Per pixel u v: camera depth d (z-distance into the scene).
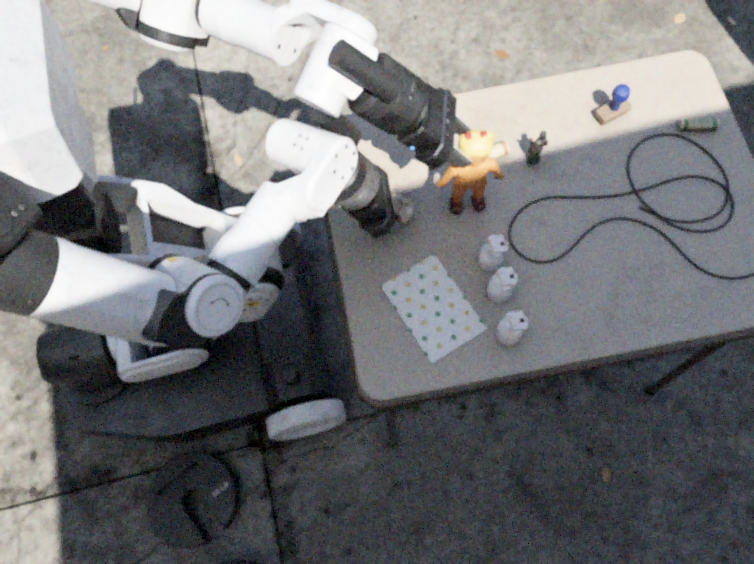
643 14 2.160
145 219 1.081
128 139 2.078
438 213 1.140
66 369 1.471
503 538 1.617
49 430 1.762
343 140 0.861
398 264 1.109
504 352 1.047
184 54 2.187
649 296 1.069
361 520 1.646
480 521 1.633
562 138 1.181
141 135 2.081
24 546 1.661
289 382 1.531
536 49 2.130
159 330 0.745
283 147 0.891
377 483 1.675
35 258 0.642
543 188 1.147
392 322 1.073
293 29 0.849
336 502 1.664
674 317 1.055
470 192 1.151
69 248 0.680
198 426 1.577
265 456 1.724
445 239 1.122
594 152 1.168
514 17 2.180
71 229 0.866
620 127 1.184
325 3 0.803
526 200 1.141
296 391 1.553
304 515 1.656
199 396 1.603
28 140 0.668
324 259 1.902
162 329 0.748
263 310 1.325
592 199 1.136
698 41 2.112
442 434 1.711
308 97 0.802
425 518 1.641
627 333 1.049
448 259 1.108
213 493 1.634
